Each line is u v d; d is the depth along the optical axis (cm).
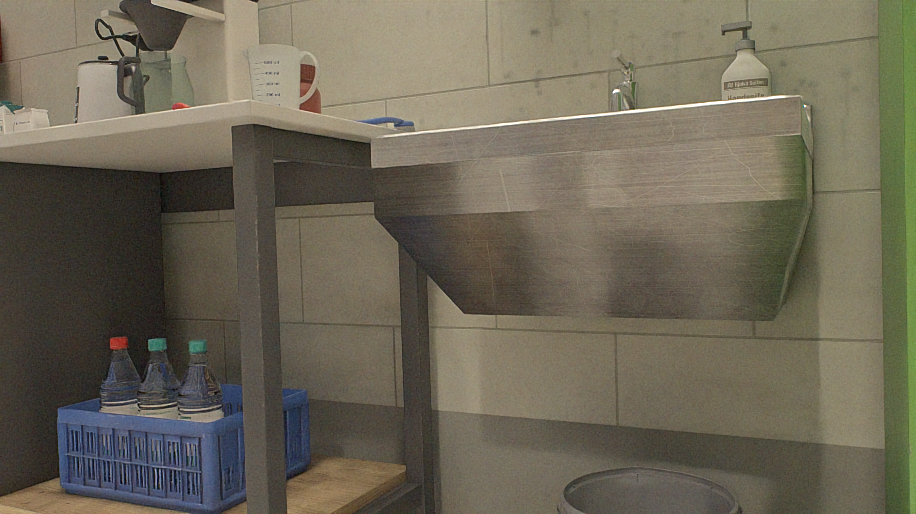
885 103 108.5
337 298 173.8
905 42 79.0
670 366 140.7
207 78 161.9
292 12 176.1
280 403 116.4
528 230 107.7
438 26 159.3
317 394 177.5
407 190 112.6
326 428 176.6
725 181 92.5
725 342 136.2
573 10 146.1
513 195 105.0
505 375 155.8
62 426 149.1
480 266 118.3
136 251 179.1
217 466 135.0
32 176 156.3
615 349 145.2
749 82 125.3
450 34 158.1
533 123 103.0
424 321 157.1
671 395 140.8
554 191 102.3
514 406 155.2
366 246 169.7
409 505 151.9
